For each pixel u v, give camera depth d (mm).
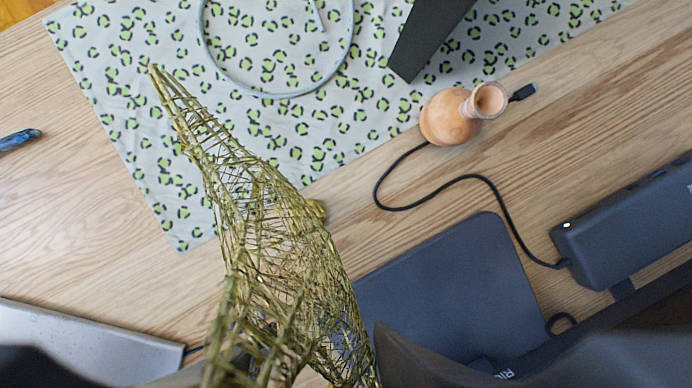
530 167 291
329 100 284
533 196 291
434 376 63
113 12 277
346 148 285
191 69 280
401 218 288
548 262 293
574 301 294
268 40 282
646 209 265
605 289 266
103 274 280
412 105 286
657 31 293
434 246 275
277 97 278
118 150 279
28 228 278
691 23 294
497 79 289
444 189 289
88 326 270
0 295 278
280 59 282
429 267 275
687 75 295
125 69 278
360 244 287
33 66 276
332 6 283
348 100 284
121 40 277
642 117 294
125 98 278
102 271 280
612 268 265
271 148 282
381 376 111
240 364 76
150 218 281
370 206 287
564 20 290
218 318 55
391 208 283
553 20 289
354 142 285
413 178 288
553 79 291
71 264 279
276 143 283
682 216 266
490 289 277
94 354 270
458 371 65
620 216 264
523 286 278
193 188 281
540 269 292
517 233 287
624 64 293
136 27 277
